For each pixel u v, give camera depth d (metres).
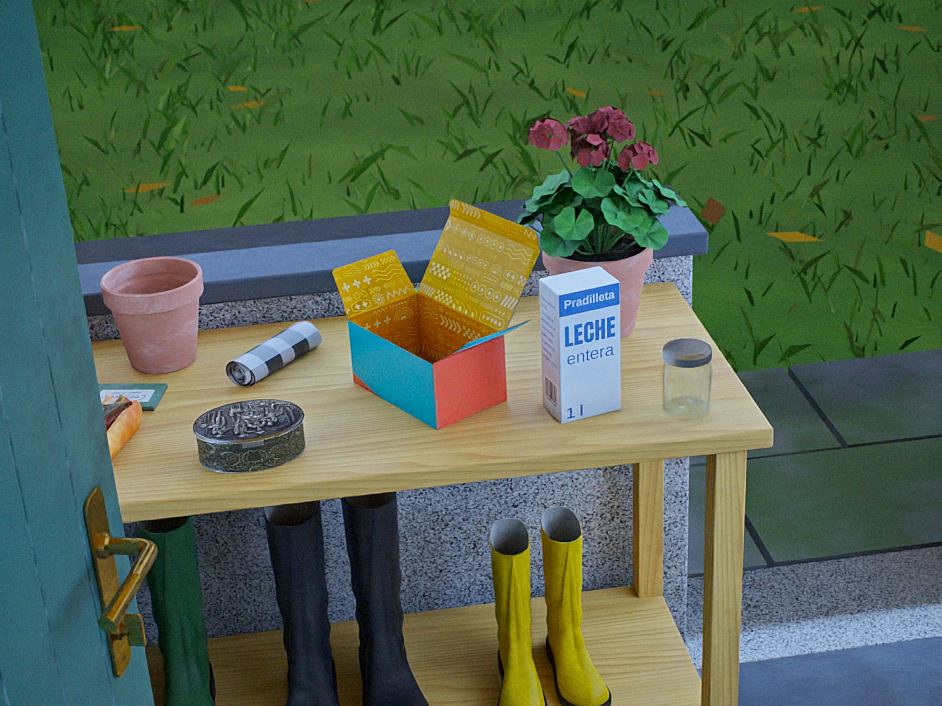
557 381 2.085
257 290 2.428
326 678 2.417
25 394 1.322
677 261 2.537
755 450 3.658
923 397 3.853
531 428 2.098
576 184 2.232
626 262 2.248
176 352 2.291
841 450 3.633
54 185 1.376
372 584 2.414
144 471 2.042
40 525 1.357
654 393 2.174
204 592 2.678
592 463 2.046
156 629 2.696
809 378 3.975
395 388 2.158
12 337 1.295
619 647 2.594
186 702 2.398
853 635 2.984
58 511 1.396
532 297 2.494
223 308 2.454
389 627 2.444
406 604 2.752
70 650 1.428
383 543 2.393
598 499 2.716
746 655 2.943
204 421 2.052
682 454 2.061
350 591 2.722
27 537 1.331
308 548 2.350
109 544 1.484
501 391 2.160
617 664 2.552
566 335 2.050
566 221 2.210
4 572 1.287
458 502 2.676
